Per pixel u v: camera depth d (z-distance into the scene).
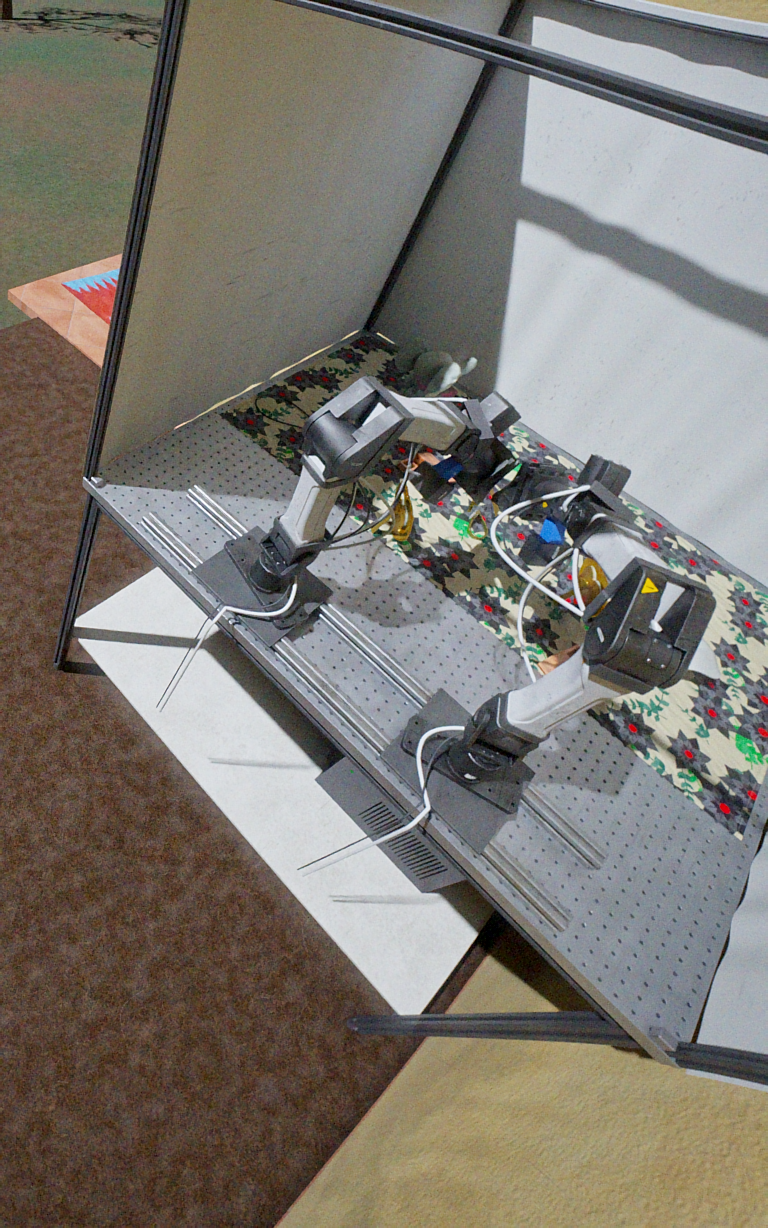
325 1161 1.165
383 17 0.545
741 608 1.148
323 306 1.563
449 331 1.631
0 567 2.308
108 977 1.442
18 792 1.763
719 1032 0.661
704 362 1.163
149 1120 1.230
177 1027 1.364
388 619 1.140
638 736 0.964
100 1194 1.134
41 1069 1.303
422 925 1.318
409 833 1.334
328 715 1.010
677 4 1.032
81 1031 1.359
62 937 1.506
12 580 2.271
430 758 0.911
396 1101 1.184
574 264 1.315
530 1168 0.815
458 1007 1.331
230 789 1.556
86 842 1.672
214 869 1.623
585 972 0.729
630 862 0.824
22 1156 1.182
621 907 0.782
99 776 1.800
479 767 0.848
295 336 1.586
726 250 1.067
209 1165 1.168
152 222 0.980
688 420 1.223
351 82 1.047
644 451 1.323
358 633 1.091
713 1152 0.678
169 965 1.461
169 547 1.233
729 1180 0.651
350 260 1.495
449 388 1.436
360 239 1.455
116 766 1.821
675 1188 0.676
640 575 0.628
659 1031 0.669
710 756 0.932
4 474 2.630
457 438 0.907
